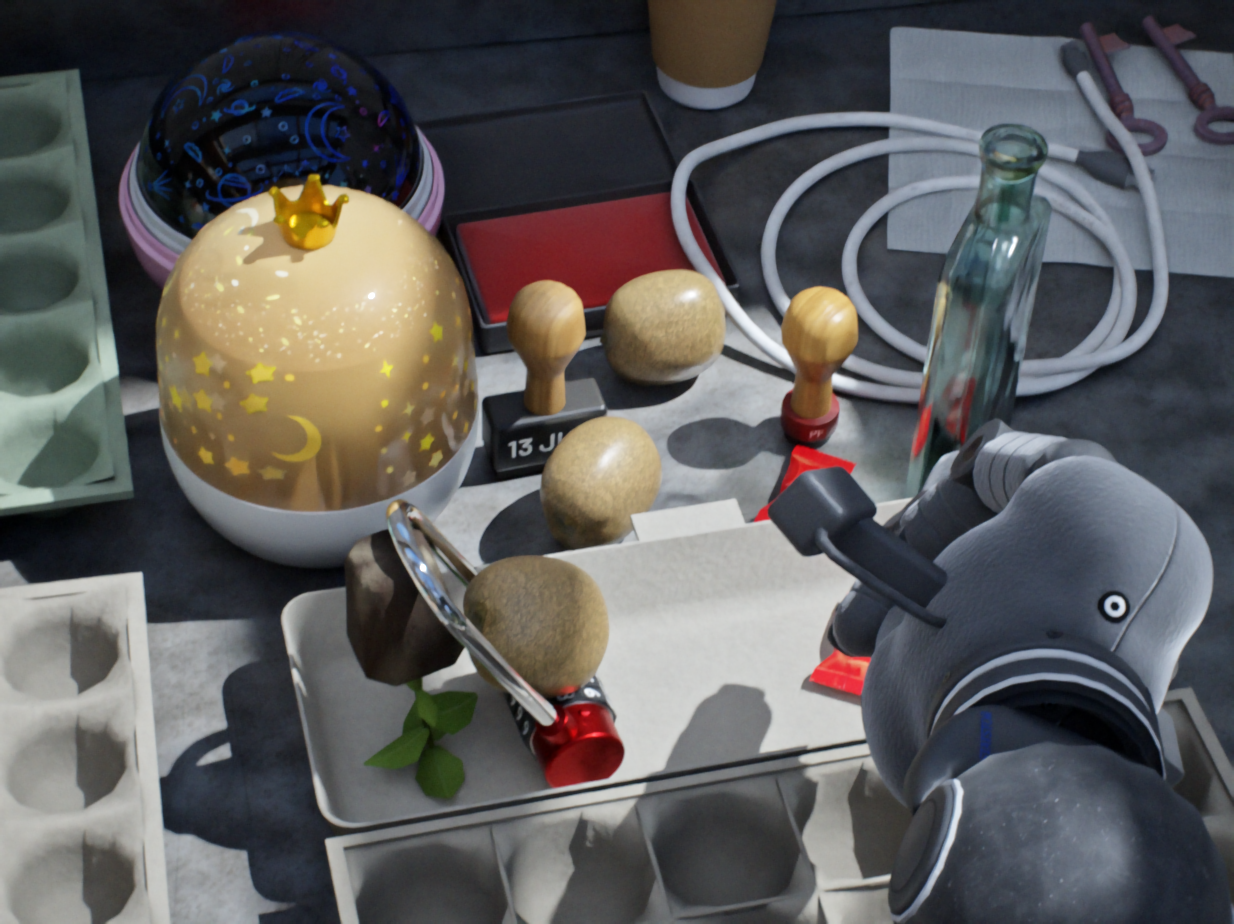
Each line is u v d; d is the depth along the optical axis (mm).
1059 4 1244
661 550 945
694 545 948
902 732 709
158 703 924
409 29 1184
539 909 866
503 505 999
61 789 893
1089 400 1054
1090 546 686
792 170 1148
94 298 1026
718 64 1148
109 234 1097
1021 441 760
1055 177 1142
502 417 989
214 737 914
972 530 721
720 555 953
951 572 706
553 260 1077
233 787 899
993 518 722
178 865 876
